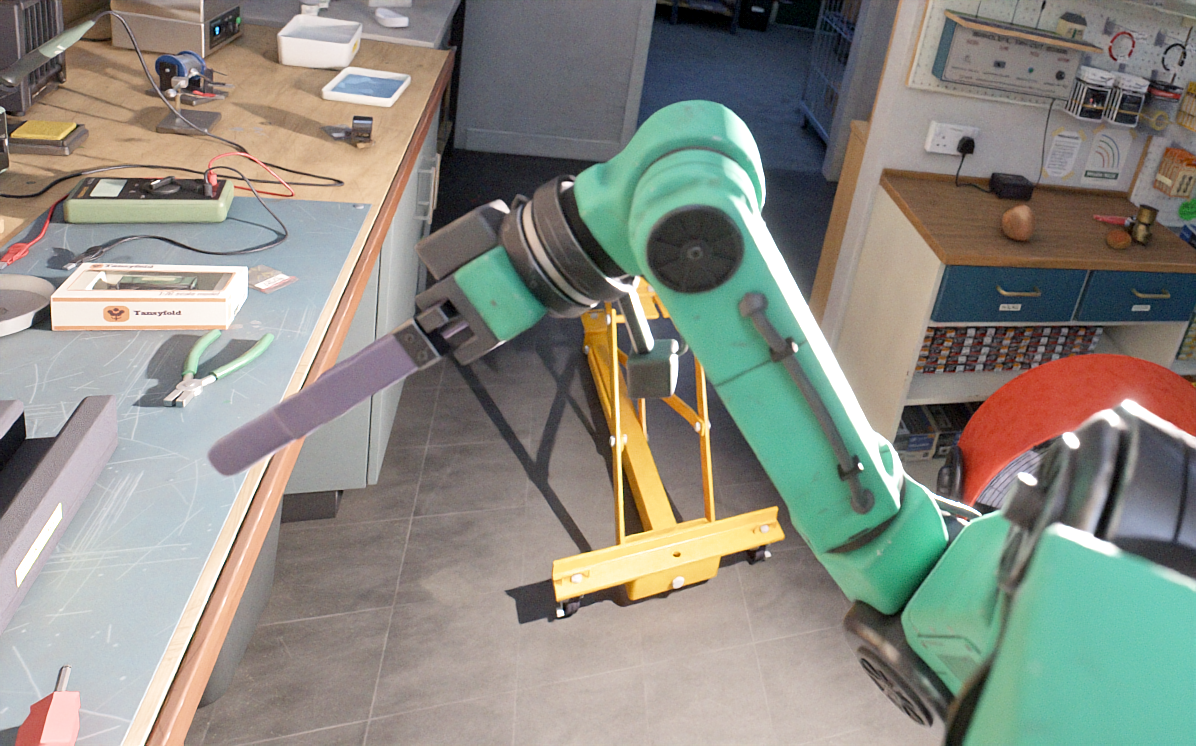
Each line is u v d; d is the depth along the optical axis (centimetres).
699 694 154.5
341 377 35.3
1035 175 239.3
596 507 188.6
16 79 113.9
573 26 342.4
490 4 326.2
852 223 225.7
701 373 190.8
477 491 183.7
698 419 188.8
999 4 208.9
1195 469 24.6
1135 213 244.0
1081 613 15.8
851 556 41.5
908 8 206.7
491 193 313.4
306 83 162.5
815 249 343.9
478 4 324.4
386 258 152.5
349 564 159.6
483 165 333.4
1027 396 165.3
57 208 105.7
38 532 63.0
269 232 113.2
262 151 133.5
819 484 39.7
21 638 59.6
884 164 215.9
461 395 210.0
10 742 53.8
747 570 183.6
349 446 162.9
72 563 65.4
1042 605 15.9
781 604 177.8
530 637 155.9
